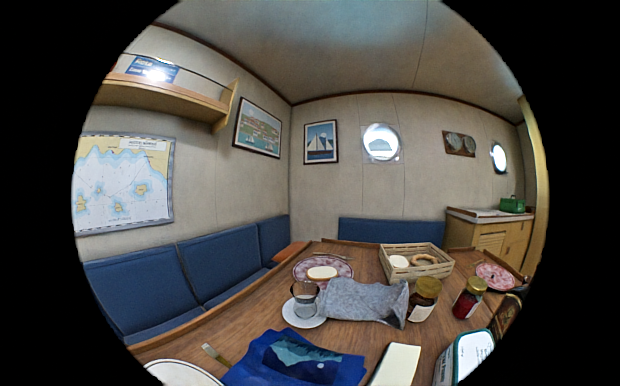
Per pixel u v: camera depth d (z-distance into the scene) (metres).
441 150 0.737
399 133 0.892
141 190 0.248
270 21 0.256
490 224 0.301
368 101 0.962
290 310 0.246
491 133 0.364
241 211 0.821
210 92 0.474
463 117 0.546
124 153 0.143
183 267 0.417
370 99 0.951
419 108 0.767
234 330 0.159
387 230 0.921
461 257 0.312
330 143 1.137
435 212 0.805
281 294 0.312
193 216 0.512
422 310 0.142
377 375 0.050
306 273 0.403
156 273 0.237
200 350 0.072
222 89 0.538
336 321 0.215
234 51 0.435
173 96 0.223
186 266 0.390
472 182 0.602
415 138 0.835
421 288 0.165
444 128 0.687
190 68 0.285
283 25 0.304
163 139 0.315
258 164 0.948
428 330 0.110
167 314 0.198
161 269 0.266
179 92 0.236
